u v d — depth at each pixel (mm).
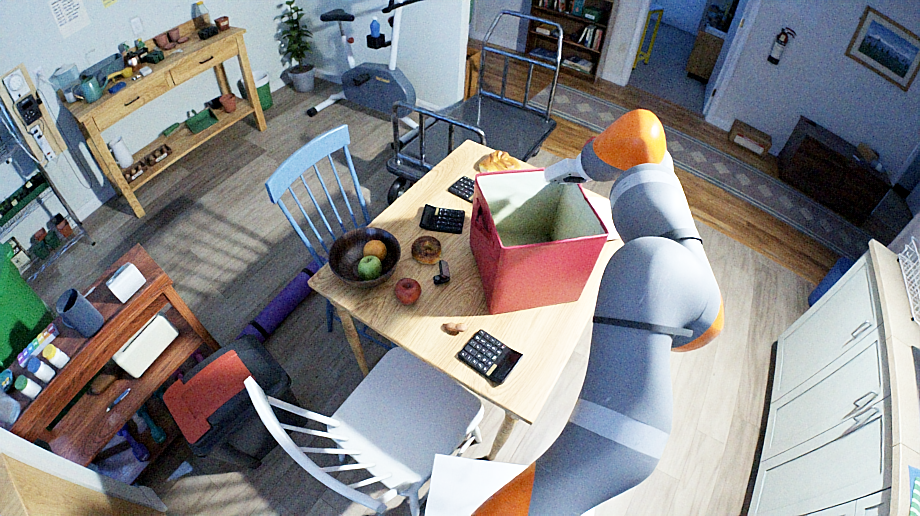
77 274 1968
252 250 2177
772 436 1450
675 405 1719
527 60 2401
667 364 458
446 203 1392
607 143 782
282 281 2055
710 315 485
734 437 1606
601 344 490
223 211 2369
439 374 1314
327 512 1370
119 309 1021
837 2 2093
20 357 834
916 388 793
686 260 478
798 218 2691
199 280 2020
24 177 1743
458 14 2438
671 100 3741
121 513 937
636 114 734
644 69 4217
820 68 2534
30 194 1643
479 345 1042
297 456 705
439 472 853
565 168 909
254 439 1338
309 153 1359
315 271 1984
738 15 3030
